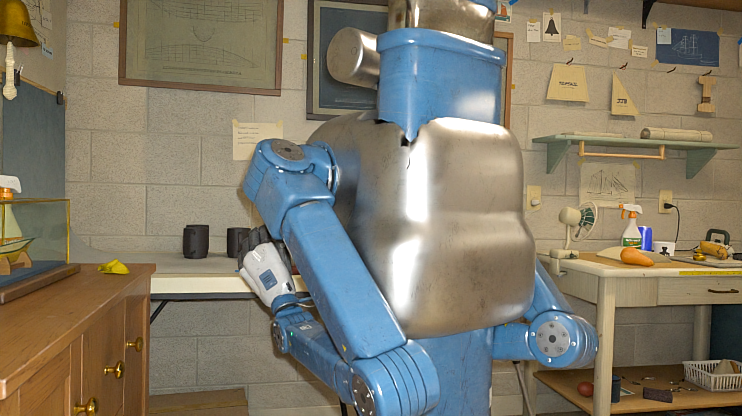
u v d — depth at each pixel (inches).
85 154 81.05
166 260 72.87
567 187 98.10
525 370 95.82
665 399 82.50
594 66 98.55
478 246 37.32
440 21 38.66
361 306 33.30
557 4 96.40
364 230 37.15
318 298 35.18
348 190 40.74
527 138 96.17
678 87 102.25
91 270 50.86
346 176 40.96
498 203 39.31
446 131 36.51
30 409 26.07
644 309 102.40
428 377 30.98
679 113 102.49
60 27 77.56
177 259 74.17
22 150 63.13
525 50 95.43
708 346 105.73
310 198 37.85
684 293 77.60
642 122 100.89
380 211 36.80
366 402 31.07
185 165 84.10
